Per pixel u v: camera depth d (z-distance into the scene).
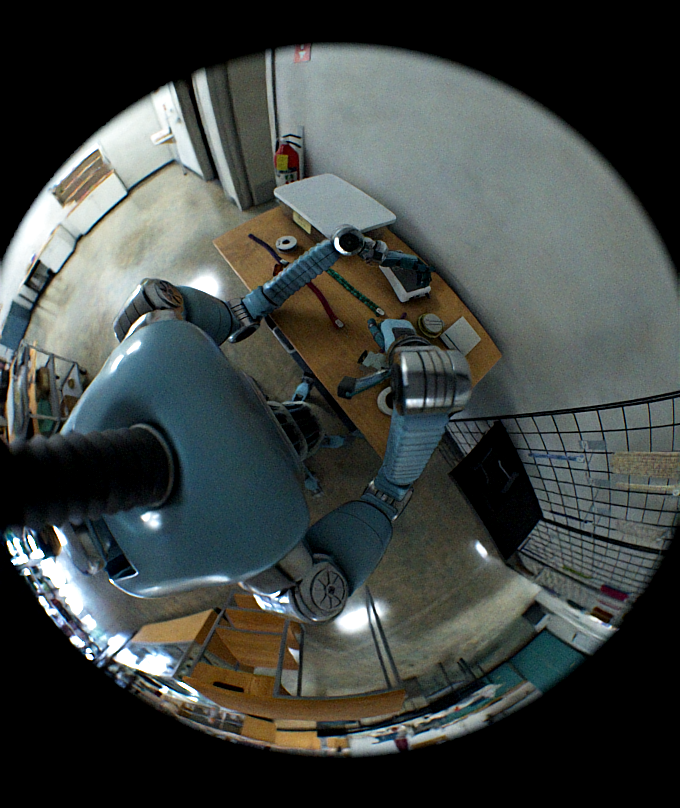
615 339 0.209
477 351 0.574
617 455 0.208
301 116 0.328
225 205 1.554
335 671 1.062
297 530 0.188
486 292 0.514
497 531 0.606
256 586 0.164
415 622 1.213
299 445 0.764
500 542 0.601
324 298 0.550
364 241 0.380
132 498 0.104
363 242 0.380
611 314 0.193
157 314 0.202
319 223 0.464
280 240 0.549
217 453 0.160
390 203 0.532
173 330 0.182
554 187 0.128
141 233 1.467
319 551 0.252
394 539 1.312
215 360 0.212
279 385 1.381
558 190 0.126
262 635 0.735
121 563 0.160
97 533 0.109
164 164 1.617
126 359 0.148
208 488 0.146
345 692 0.970
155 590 0.123
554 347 0.406
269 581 0.167
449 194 0.360
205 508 0.140
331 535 0.264
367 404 0.532
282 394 1.376
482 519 0.608
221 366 0.217
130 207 1.530
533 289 0.369
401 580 1.271
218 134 0.597
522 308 0.437
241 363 1.380
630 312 0.137
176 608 1.059
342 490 1.332
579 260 0.203
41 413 0.655
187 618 0.949
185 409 0.158
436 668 1.085
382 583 1.261
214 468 0.154
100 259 1.395
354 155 0.430
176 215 1.516
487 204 0.304
